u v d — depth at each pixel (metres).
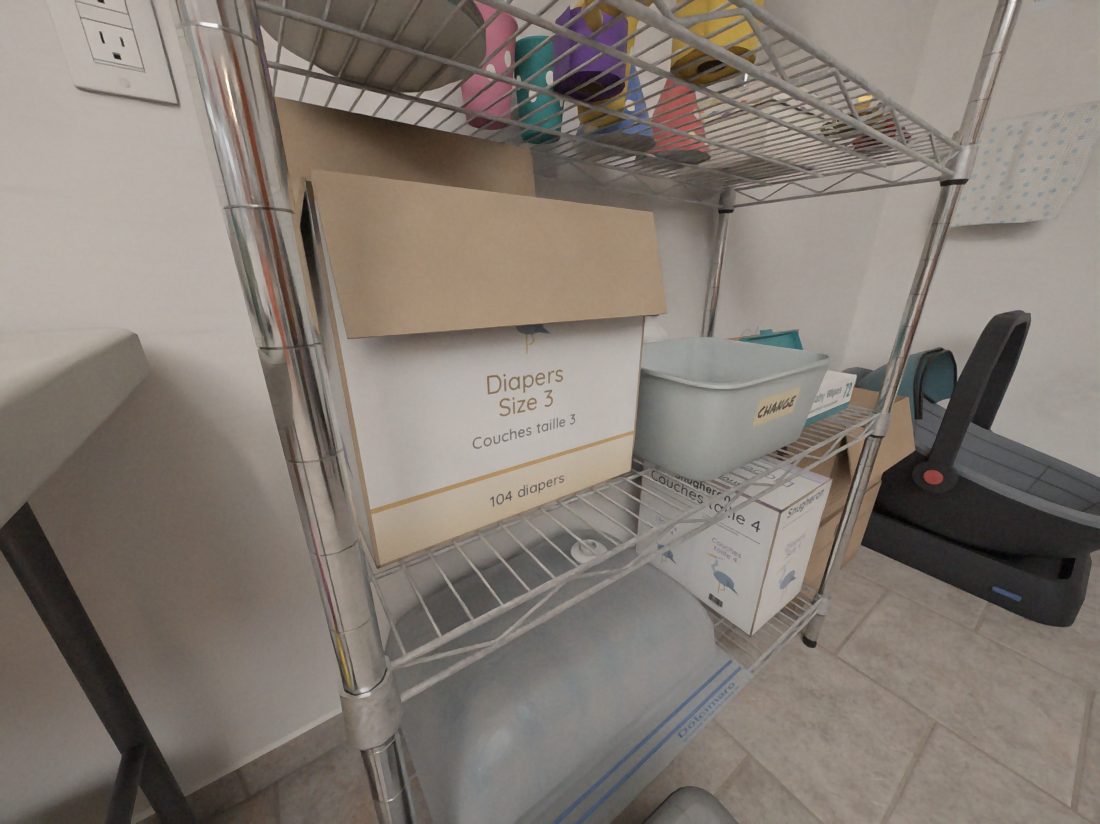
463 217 0.281
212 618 0.539
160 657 0.517
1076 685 0.818
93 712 0.492
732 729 0.737
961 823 0.611
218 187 0.141
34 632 0.440
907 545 1.142
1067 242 1.086
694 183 0.785
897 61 1.152
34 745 0.468
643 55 0.670
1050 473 1.113
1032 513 0.922
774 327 1.185
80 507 0.433
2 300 0.363
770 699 0.790
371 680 0.232
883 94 0.392
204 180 0.415
